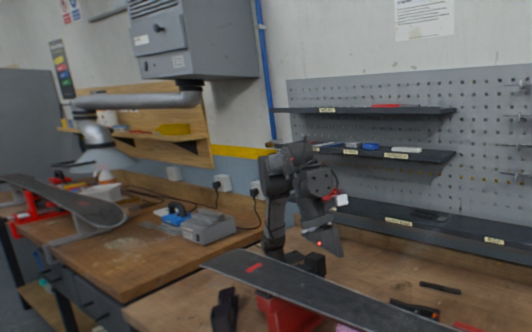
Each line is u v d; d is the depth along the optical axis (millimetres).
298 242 1254
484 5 852
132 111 1979
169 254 1180
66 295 1381
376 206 1095
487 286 936
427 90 968
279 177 888
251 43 1298
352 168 1183
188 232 1269
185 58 1112
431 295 900
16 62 3001
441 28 922
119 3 2052
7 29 2927
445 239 1065
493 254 990
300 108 1067
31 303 1971
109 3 2074
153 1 1140
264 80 1344
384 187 1147
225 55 1205
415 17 954
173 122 1760
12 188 1812
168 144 1840
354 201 1153
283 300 704
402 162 1067
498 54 860
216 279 1007
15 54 2964
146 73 1270
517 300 869
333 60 1141
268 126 1394
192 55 1101
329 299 641
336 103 1156
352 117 1133
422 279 980
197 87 1367
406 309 820
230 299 843
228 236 1325
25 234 1444
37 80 2511
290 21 1204
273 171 841
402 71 1014
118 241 1296
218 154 1634
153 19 1162
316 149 1069
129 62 1900
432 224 930
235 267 769
